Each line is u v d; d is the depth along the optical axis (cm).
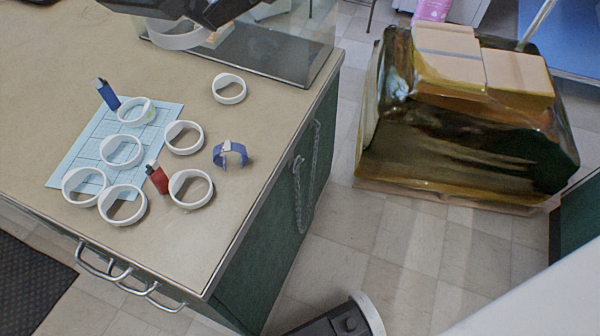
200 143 61.9
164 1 29.2
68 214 54.6
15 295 132.6
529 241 149.5
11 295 132.6
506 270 141.8
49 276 137.2
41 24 85.4
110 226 53.5
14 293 133.0
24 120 66.3
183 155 61.8
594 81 181.6
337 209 157.7
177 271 49.5
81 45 80.4
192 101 69.8
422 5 203.6
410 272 141.0
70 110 68.0
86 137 63.6
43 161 60.6
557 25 208.4
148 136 63.9
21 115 67.1
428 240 149.3
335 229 151.9
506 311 7.2
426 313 131.7
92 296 133.7
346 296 135.2
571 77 185.1
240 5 32.1
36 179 58.4
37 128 65.1
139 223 53.9
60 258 142.4
